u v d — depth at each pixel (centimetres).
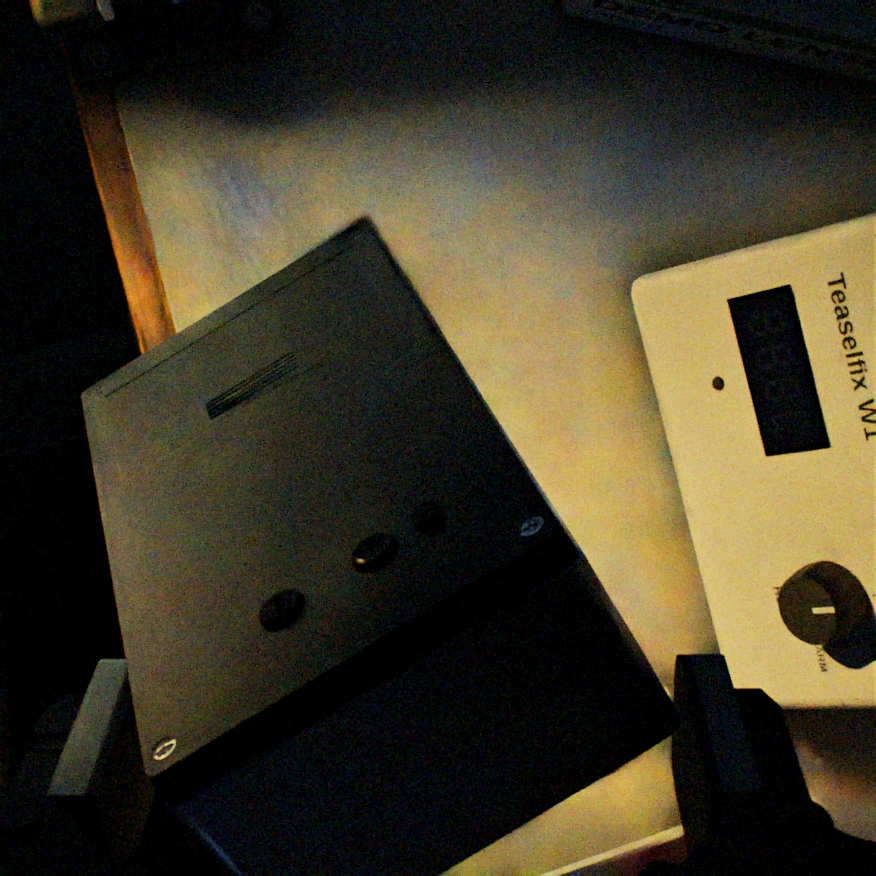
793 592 57.2
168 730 22.1
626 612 64.2
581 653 22.3
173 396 29.5
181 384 29.7
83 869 19.4
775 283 56.9
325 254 30.9
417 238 63.2
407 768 22.4
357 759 22.1
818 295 55.8
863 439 55.7
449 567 21.9
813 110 64.2
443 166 63.2
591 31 63.5
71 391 149.3
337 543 23.5
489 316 63.5
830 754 64.9
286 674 21.8
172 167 62.4
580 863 63.2
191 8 61.2
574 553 21.6
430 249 63.3
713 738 21.9
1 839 20.0
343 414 26.2
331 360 27.7
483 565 21.5
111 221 62.4
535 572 21.5
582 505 64.0
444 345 26.3
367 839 22.8
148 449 28.4
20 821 20.1
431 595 21.6
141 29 61.0
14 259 148.6
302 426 26.5
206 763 21.6
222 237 62.7
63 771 21.5
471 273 63.4
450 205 63.3
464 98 63.2
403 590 22.0
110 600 136.3
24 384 148.9
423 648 21.6
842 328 55.4
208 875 151.4
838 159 64.3
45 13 55.1
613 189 63.7
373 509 23.7
